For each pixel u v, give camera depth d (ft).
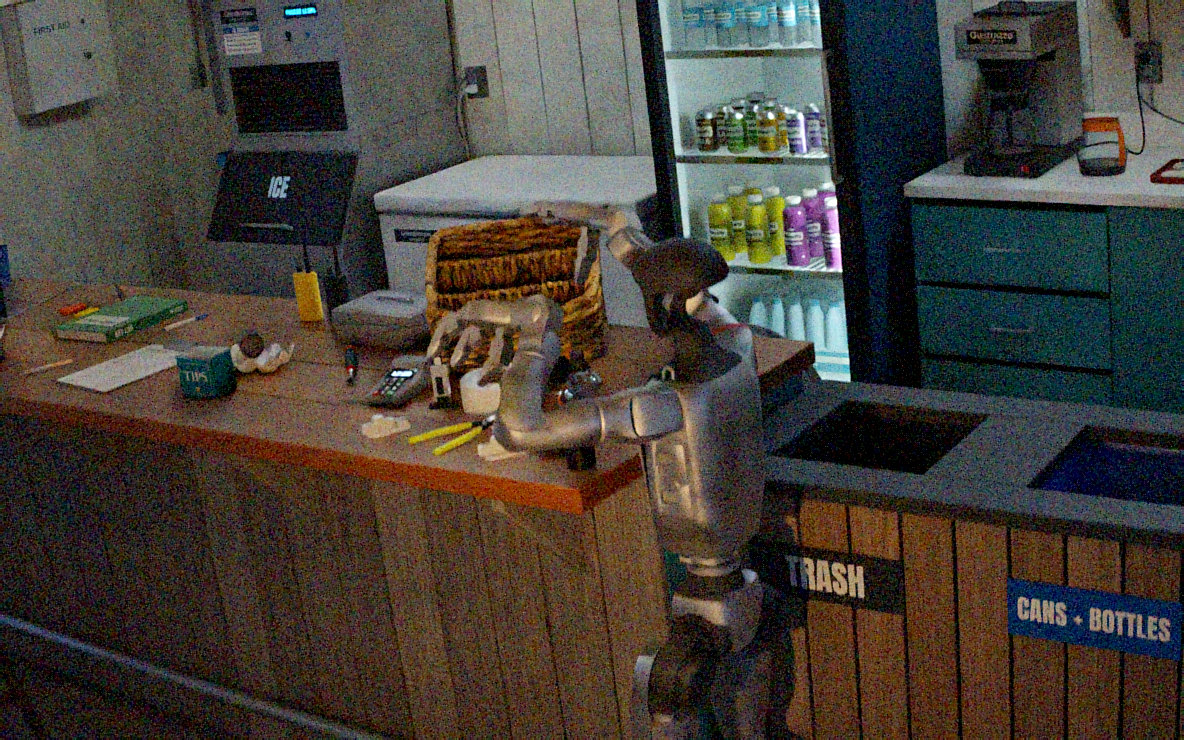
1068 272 14.409
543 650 10.485
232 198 19.872
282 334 12.551
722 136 16.386
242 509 11.881
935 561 8.866
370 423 10.005
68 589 13.738
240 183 19.852
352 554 11.298
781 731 9.878
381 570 11.170
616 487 9.073
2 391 12.028
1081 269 14.325
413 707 11.435
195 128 23.668
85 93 22.347
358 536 11.200
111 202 23.506
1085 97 15.833
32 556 13.939
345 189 18.803
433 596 10.940
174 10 23.185
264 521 11.769
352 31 18.638
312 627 11.833
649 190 16.946
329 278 12.527
